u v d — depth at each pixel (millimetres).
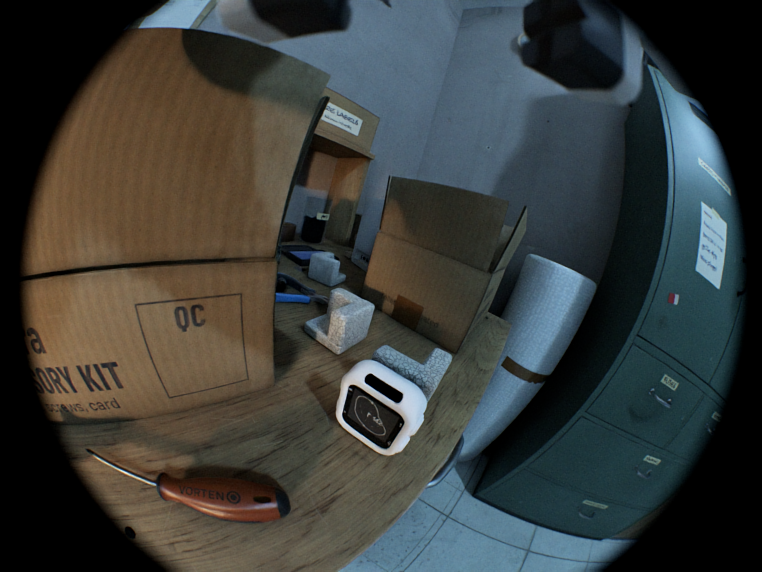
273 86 61
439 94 1005
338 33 433
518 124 773
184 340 84
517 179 847
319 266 379
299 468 94
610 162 508
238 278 102
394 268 322
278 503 56
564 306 518
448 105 990
